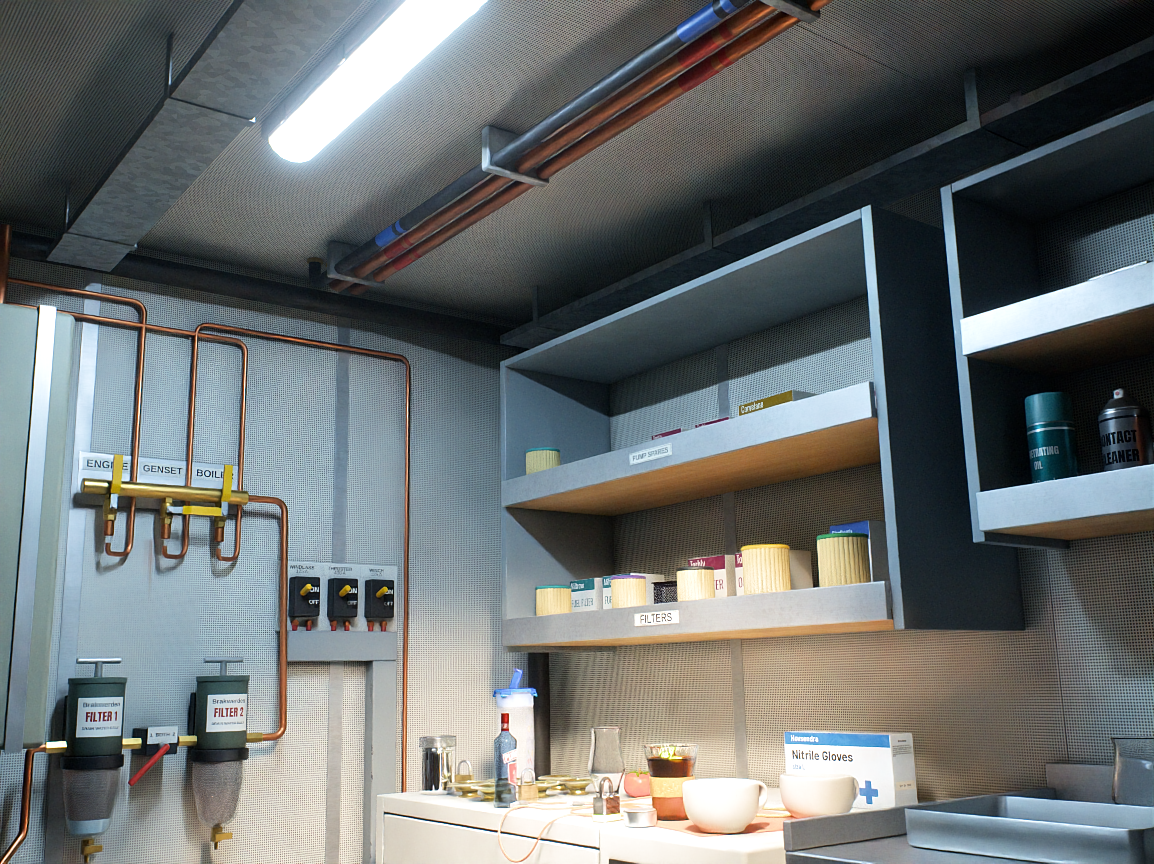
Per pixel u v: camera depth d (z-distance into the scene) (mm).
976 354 1684
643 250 2520
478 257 2541
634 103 1876
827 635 2135
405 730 2571
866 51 1734
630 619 2115
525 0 1586
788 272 2021
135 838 2219
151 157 1811
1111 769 1662
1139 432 1579
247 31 1468
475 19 1629
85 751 2086
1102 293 1523
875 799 1796
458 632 2724
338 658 2491
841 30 1676
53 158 2027
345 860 2460
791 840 1388
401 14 1533
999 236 1808
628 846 1600
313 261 2522
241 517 2437
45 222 2303
